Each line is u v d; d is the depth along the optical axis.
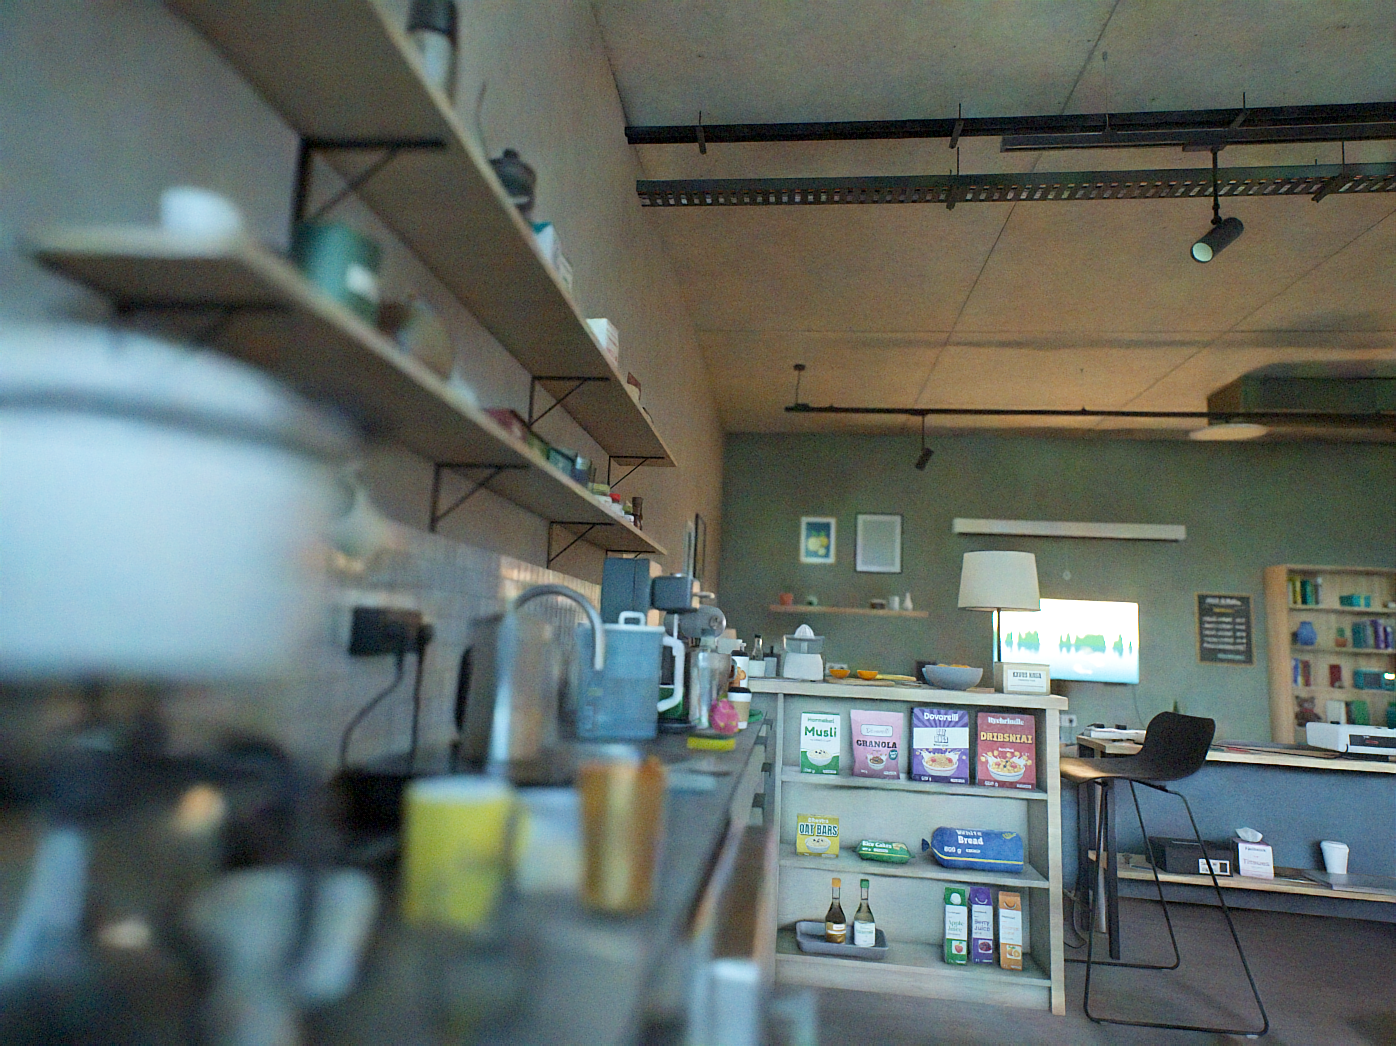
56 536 0.317
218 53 0.979
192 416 0.349
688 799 1.238
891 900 3.106
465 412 1.204
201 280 0.782
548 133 2.205
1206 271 4.125
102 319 0.771
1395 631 6.586
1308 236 3.762
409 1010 0.519
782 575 7.404
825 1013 2.682
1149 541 6.956
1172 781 3.731
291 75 1.009
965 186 3.198
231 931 0.487
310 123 1.102
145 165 0.879
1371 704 6.737
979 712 2.996
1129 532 6.954
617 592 2.153
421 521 1.530
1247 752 3.420
